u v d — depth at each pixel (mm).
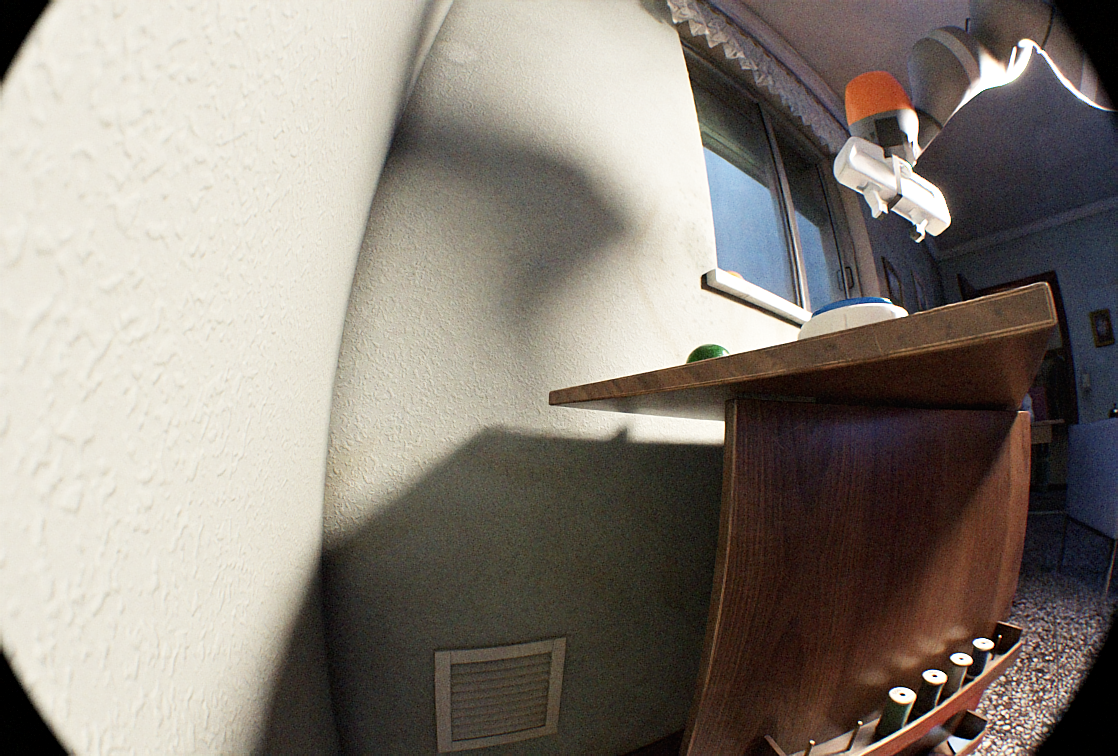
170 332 73
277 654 158
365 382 424
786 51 1273
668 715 537
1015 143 1010
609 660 504
